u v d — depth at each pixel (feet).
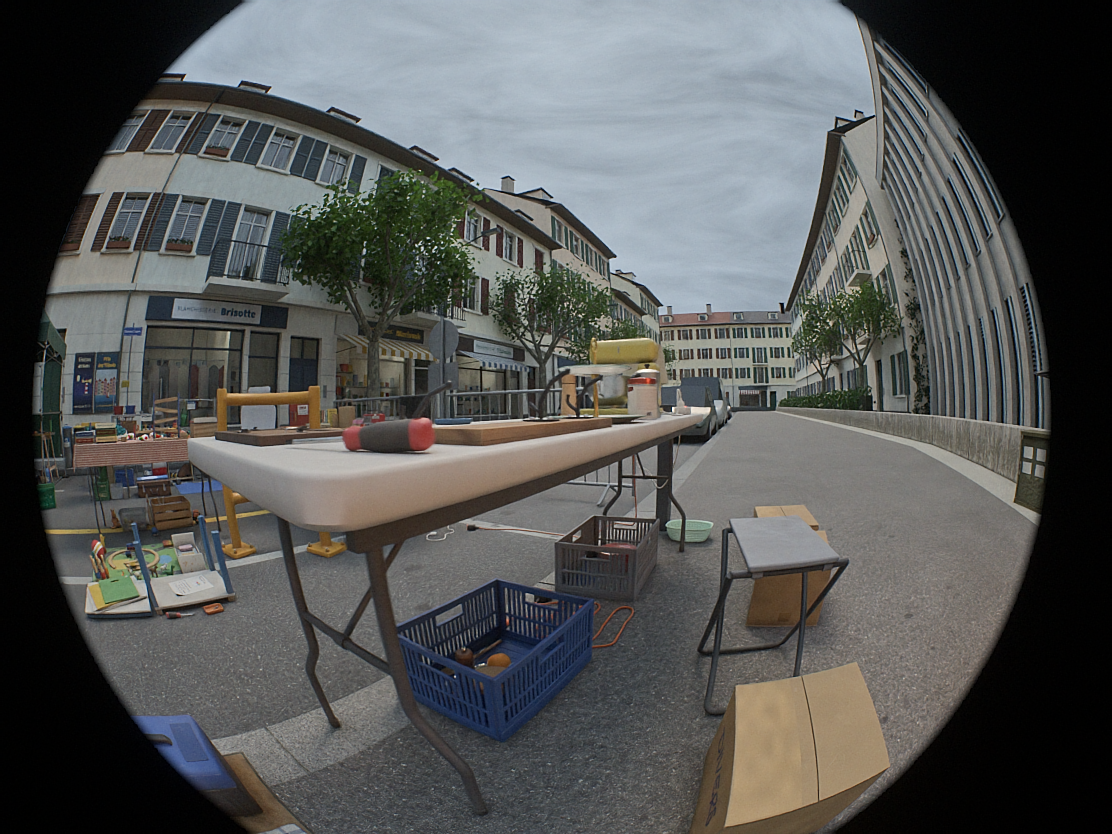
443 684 2.558
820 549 2.264
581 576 5.699
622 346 5.456
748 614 3.805
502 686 2.562
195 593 3.753
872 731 0.691
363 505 0.882
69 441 5.624
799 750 0.944
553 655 2.969
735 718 1.491
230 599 4.255
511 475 1.458
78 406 8.720
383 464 0.990
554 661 2.983
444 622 3.446
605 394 5.471
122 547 3.757
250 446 1.374
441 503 1.144
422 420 1.243
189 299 19.959
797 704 1.376
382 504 0.936
